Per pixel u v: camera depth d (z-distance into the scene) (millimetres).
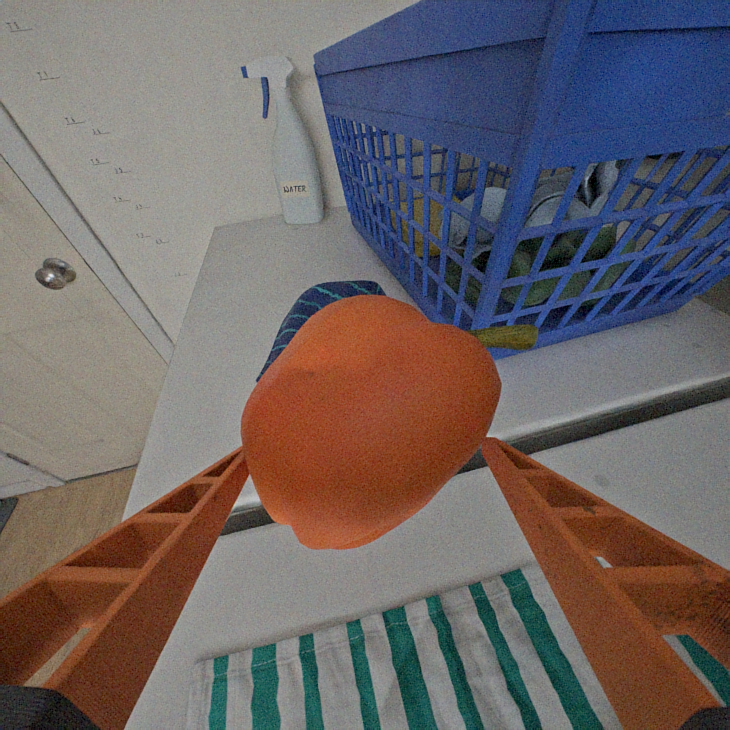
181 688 150
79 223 611
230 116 557
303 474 68
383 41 217
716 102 138
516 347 99
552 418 249
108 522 1170
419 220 512
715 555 172
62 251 654
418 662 150
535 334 95
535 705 136
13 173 539
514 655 149
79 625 56
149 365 948
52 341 808
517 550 184
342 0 480
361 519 69
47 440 1089
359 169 410
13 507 1233
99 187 587
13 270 656
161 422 275
